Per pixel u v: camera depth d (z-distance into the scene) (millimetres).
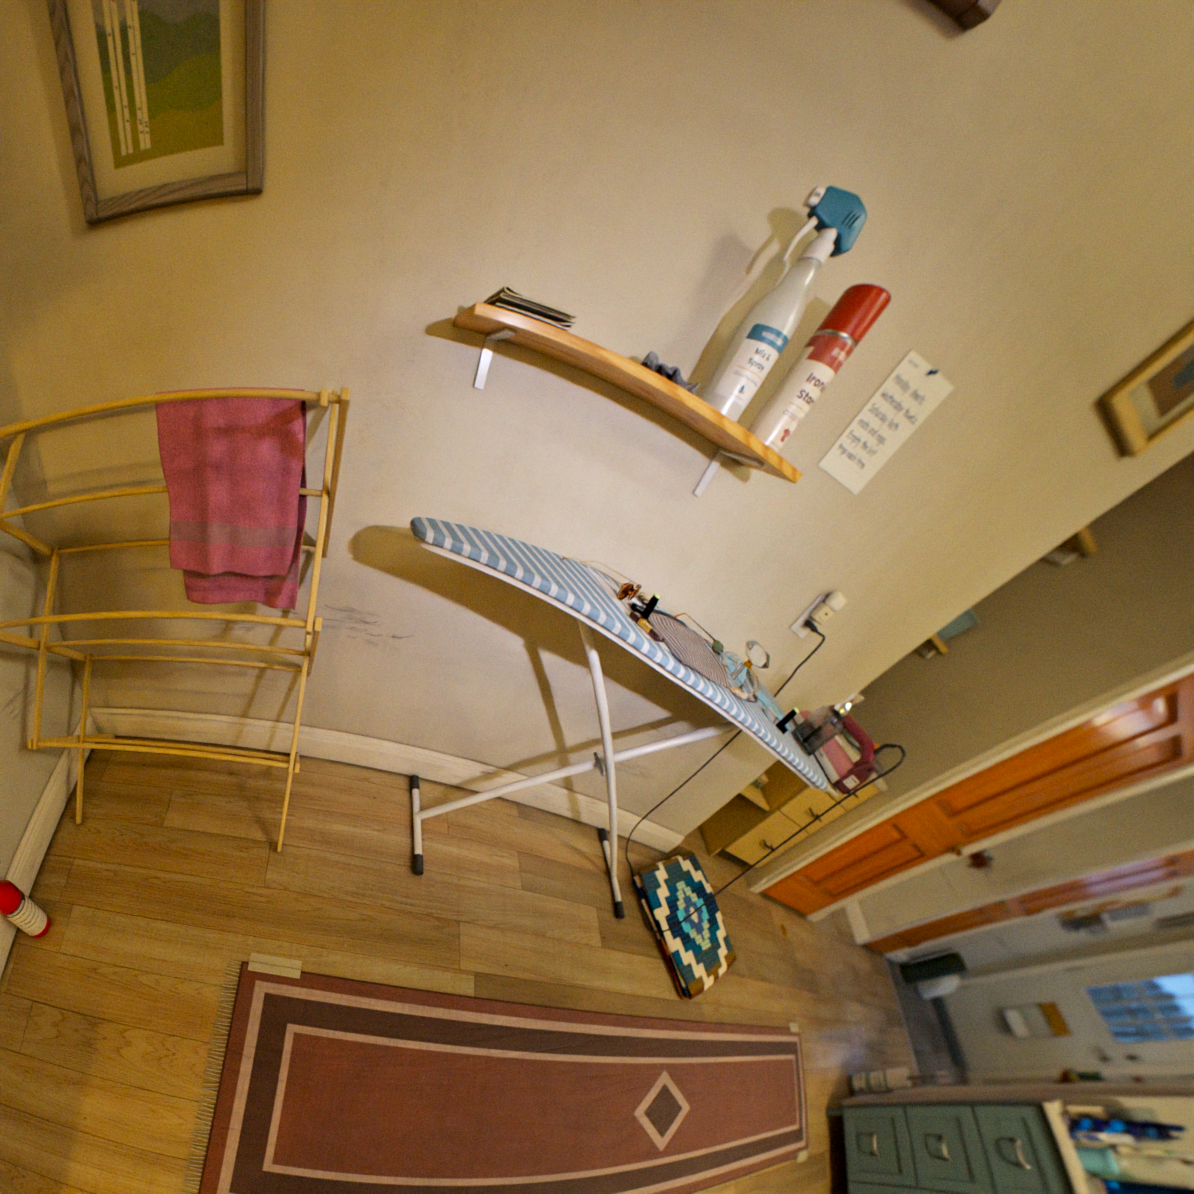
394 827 1260
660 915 1054
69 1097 967
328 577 795
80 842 1256
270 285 207
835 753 301
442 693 1021
